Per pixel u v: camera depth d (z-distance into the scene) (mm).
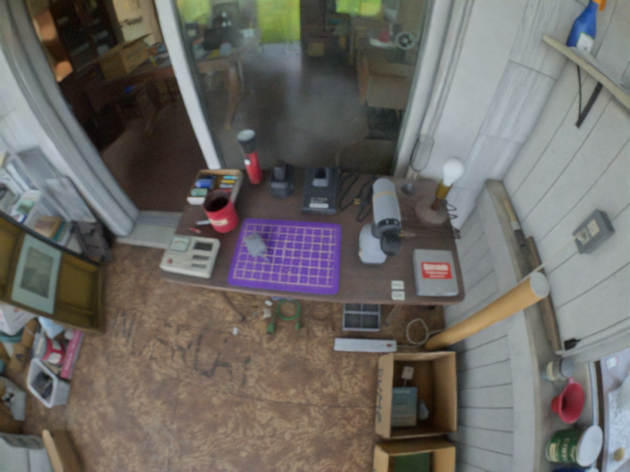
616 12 201
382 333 1275
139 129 2408
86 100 2269
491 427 658
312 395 1098
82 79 2119
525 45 480
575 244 519
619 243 357
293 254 723
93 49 2153
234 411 1033
